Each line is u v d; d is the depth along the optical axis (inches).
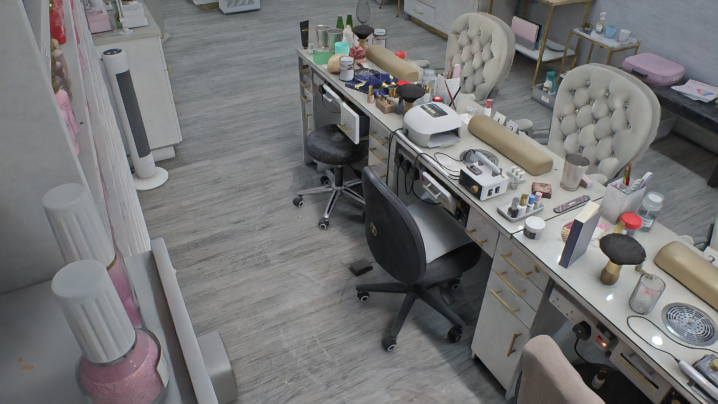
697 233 109.27
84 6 114.59
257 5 233.19
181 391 8.63
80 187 7.72
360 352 83.79
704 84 132.54
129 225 26.14
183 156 131.66
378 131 88.96
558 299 59.03
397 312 90.79
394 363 82.14
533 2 155.81
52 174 9.55
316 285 95.81
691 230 110.09
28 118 8.79
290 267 99.56
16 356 9.08
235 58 186.45
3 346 9.24
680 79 135.39
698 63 134.87
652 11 142.45
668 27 139.58
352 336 86.41
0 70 8.15
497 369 75.48
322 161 101.76
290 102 157.47
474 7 181.58
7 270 10.16
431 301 86.63
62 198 7.49
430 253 75.48
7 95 8.41
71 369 8.91
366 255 102.61
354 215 112.91
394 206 67.53
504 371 73.88
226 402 74.82
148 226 108.83
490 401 76.71
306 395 77.25
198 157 131.34
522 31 170.93
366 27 105.38
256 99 158.95
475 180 66.42
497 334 72.89
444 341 85.77
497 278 69.08
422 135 76.78
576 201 66.94
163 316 9.95
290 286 95.50
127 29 109.55
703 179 126.65
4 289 10.36
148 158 117.86
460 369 81.32
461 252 78.54
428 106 79.80
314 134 105.48
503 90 167.09
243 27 215.02
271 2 245.76
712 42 129.81
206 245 104.28
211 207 114.50
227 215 112.28
